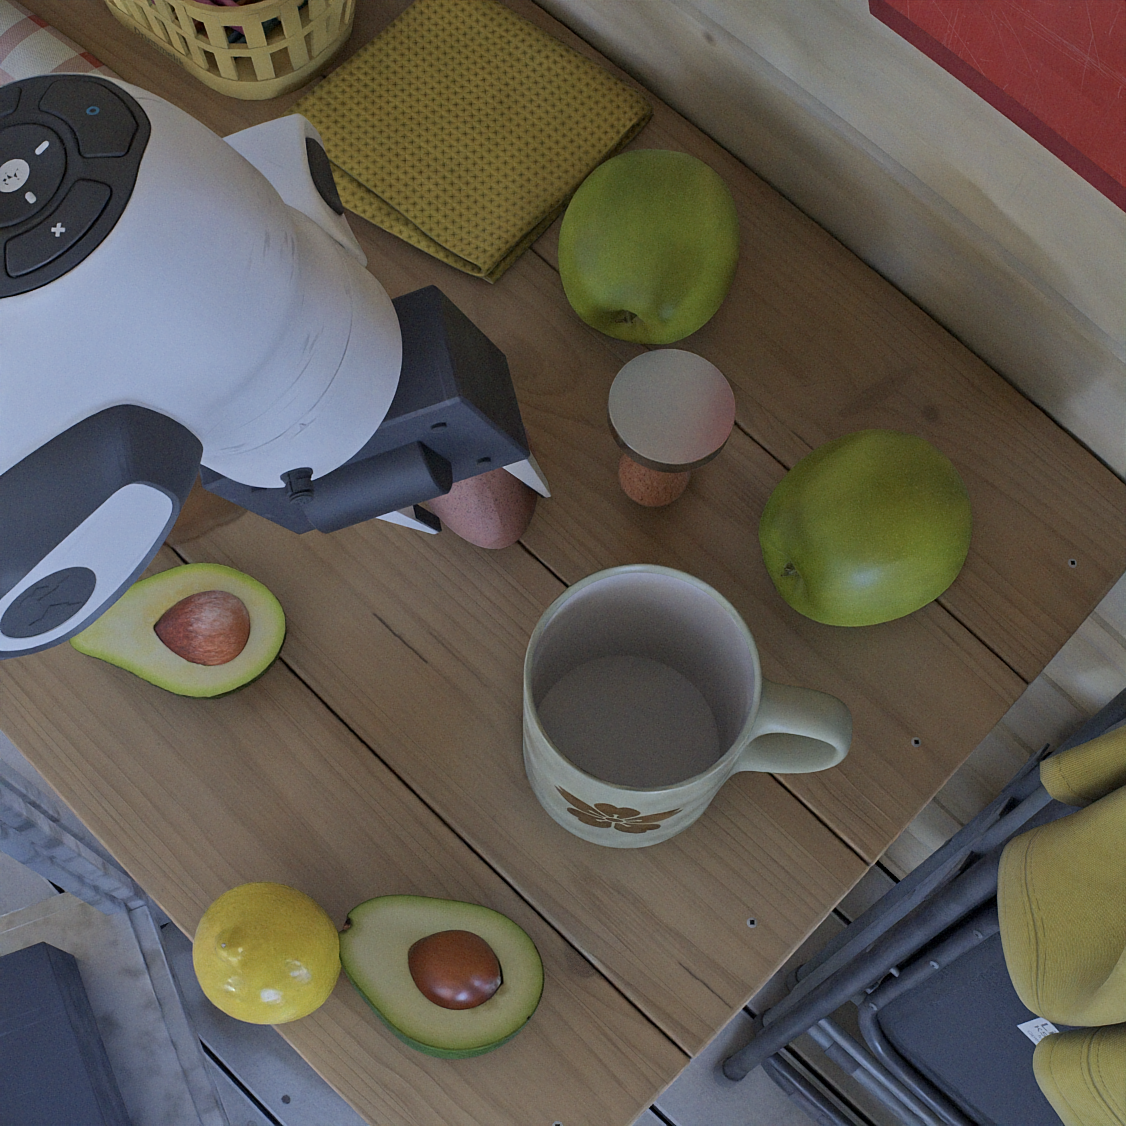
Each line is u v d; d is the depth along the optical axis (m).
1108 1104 0.659
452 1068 0.716
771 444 0.827
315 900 0.740
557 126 0.876
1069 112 0.590
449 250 0.846
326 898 0.741
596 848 0.753
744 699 0.687
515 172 0.865
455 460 0.633
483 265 0.835
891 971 1.164
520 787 0.762
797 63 0.784
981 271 0.797
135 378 0.433
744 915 0.744
